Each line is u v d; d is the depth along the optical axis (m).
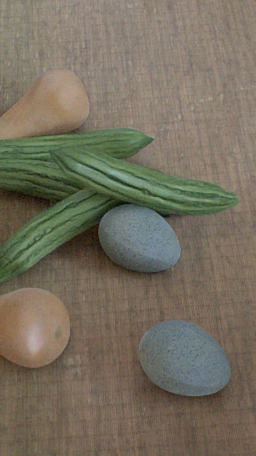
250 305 0.993
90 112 1.196
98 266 1.035
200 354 0.890
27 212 1.090
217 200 1.032
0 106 1.210
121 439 0.898
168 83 1.226
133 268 1.006
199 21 1.307
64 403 0.926
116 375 0.944
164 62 1.254
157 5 1.334
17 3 1.349
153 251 0.992
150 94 1.214
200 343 0.895
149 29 1.300
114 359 0.956
